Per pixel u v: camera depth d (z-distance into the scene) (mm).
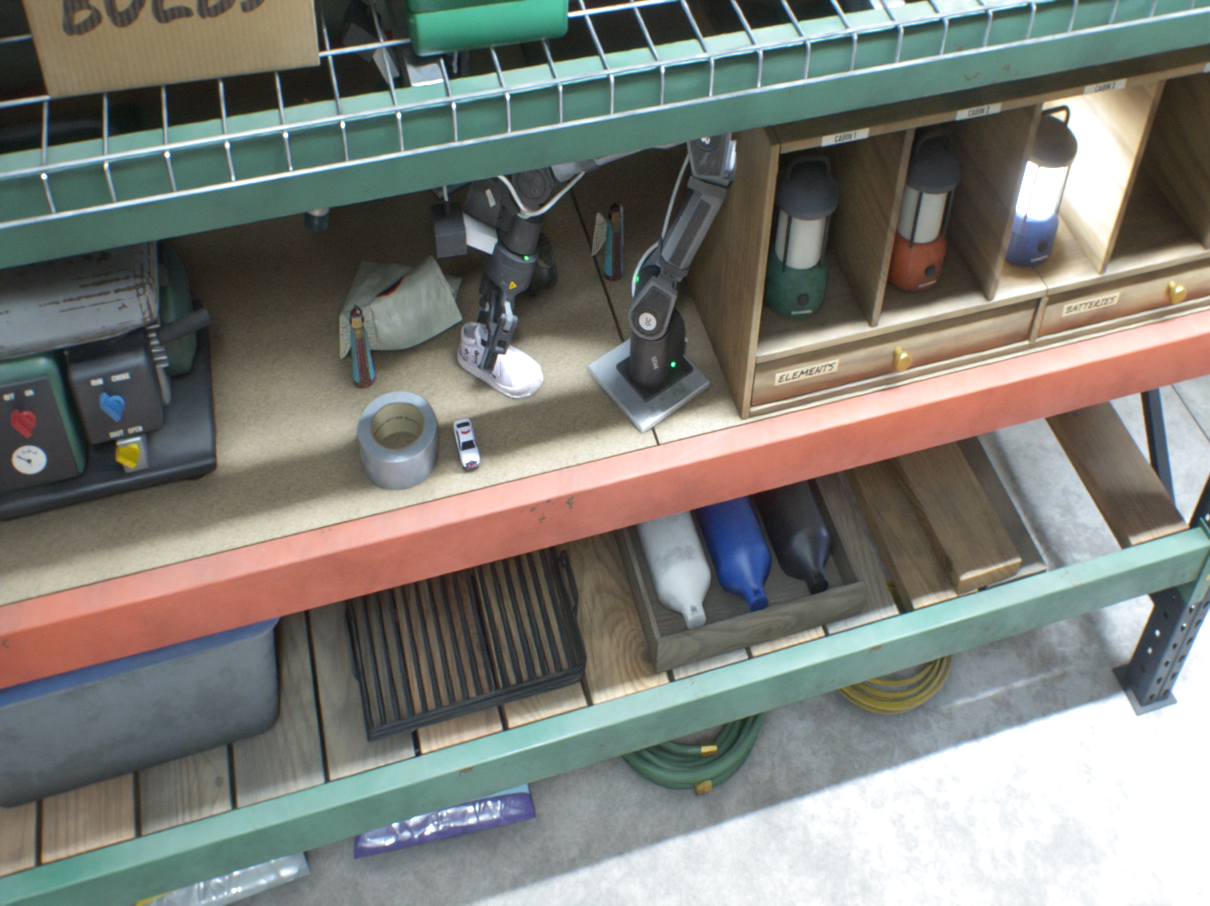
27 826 2104
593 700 2291
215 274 2120
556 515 1897
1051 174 1963
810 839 2667
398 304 2048
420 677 2256
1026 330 2075
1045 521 3199
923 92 1647
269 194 1437
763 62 1542
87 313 1647
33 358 1670
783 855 2644
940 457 2616
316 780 2175
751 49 1523
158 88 2411
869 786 2745
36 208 1360
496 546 1896
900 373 2035
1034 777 2775
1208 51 1863
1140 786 2773
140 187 1383
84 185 1362
